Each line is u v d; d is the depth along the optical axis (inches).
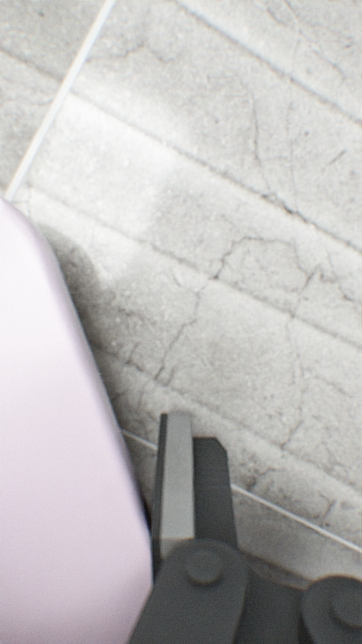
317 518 5.01
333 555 5.05
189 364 4.82
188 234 4.74
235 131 4.72
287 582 5.03
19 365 3.28
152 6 4.59
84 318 4.72
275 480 4.96
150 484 4.87
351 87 4.77
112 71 4.60
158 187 4.70
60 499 3.35
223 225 4.76
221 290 4.80
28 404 3.30
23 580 3.37
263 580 2.92
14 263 3.23
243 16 4.65
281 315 4.86
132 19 4.58
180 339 4.80
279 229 4.80
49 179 4.62
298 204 4.80
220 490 3.61
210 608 2.53
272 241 4.81
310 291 4.86
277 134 4.75
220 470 3.82
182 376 4.83
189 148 4.69
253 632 2.63
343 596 2.53
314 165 4.79
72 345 3.30
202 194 4.73
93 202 4.66
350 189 4.83
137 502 3.43
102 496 3.37
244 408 4.89
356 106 4.78
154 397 4.82
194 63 4.65
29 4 4.51
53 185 4.63
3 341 3.26
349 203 4.84
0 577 3.36
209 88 4.67
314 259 4.85
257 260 4.81
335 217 4.84
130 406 4.81
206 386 4.85
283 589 2.86
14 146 4.58
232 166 4.73
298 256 4.83
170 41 4.62
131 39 4.60
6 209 3.22
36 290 3.25
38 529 3.35
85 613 3.41
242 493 4.94
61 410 3.31
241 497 4.94
